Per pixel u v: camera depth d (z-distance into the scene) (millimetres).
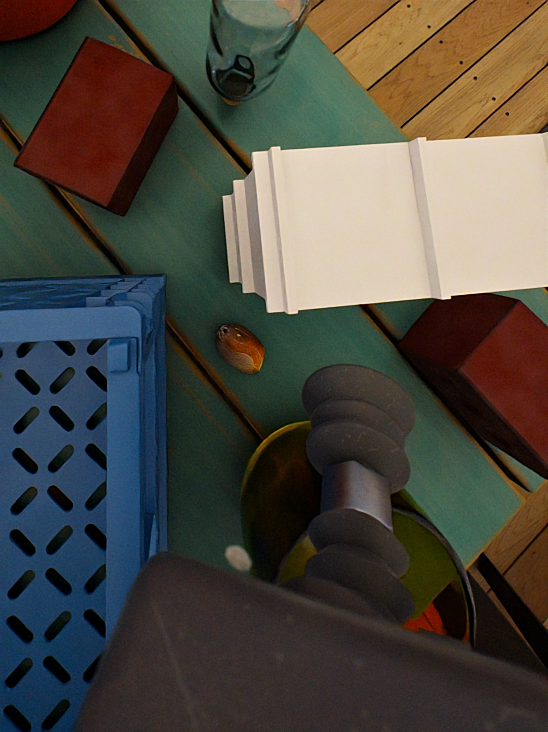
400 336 229
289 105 243
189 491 211
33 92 234
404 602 54
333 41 1057
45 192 227
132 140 182
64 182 178
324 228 121
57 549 204
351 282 119
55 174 178
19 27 215
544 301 237
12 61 236
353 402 79
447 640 50
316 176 123
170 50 243
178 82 242
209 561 207
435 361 191
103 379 216
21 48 238
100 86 184
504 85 1071
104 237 226
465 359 178
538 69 1084
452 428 224
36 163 178
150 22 245
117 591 90
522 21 1118
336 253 120
